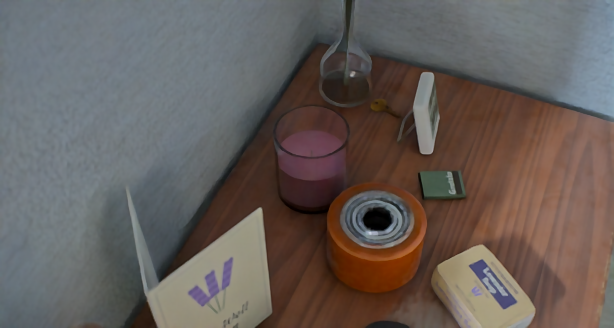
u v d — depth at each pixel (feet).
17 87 1.453
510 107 2.810
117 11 1.701
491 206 2.497
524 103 2.824
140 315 2.268
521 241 2.400
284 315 2.252
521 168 2.605
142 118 1.989
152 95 1.999
